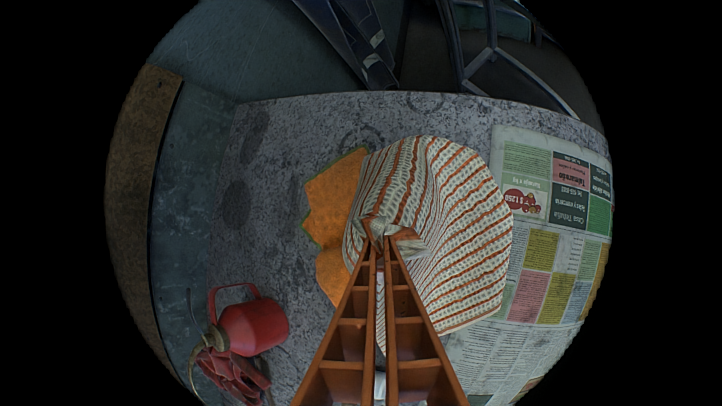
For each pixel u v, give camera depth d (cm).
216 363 34.1
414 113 27.7
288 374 31.2
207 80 35.7
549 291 18.8
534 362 17.5
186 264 36.8
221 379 37.1
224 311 26.9
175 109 30.1
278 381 31.9
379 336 20.2
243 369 30.7
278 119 36.7
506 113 23.0
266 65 47.8
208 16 28.5
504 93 101.6
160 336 28.4
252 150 38.5
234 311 26.6
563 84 84.4
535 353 17.8
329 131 32.3
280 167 35.2
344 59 70.7
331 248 26.3
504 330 20.3
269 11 42.1
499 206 20.8
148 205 27.4
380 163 19.9
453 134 25.5
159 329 28.8
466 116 25.0
